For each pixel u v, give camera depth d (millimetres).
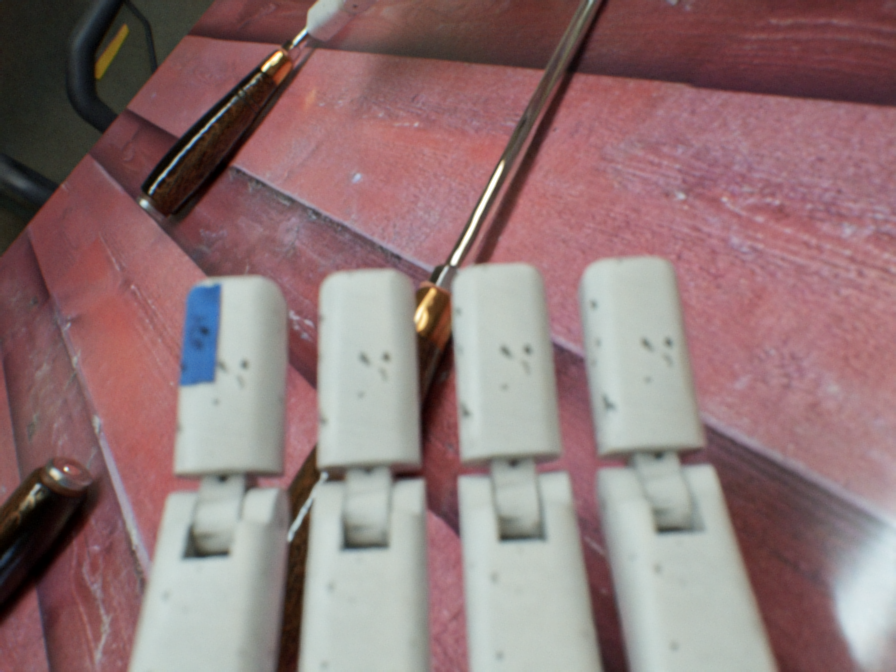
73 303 440
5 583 275
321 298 100
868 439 128
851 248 149
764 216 166
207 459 91
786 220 162
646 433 92
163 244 399
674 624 79
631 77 224
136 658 78
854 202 154
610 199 201
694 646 77
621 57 232
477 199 239
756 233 165
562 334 185
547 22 272
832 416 134
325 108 360
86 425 334
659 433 92
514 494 90
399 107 311
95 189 554
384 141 302
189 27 1225
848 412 132
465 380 95
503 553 84
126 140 576
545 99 233
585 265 193
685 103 203
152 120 559
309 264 286
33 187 814
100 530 275
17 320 495
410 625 79
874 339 137
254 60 478
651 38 228
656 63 220
